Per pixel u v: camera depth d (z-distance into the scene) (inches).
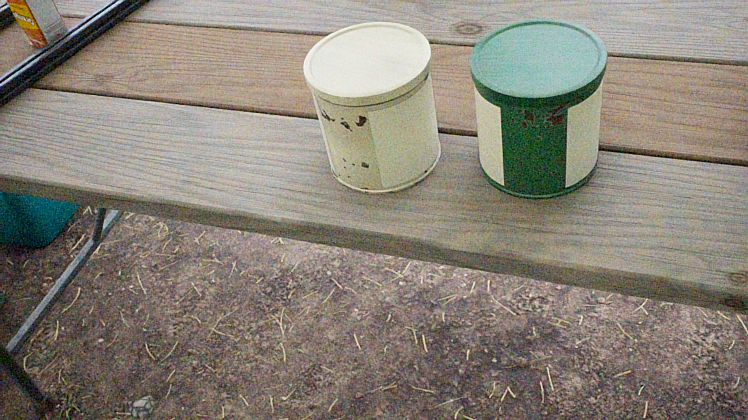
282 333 60.94
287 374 58.22
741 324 55.72
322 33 35.65
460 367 56.52
